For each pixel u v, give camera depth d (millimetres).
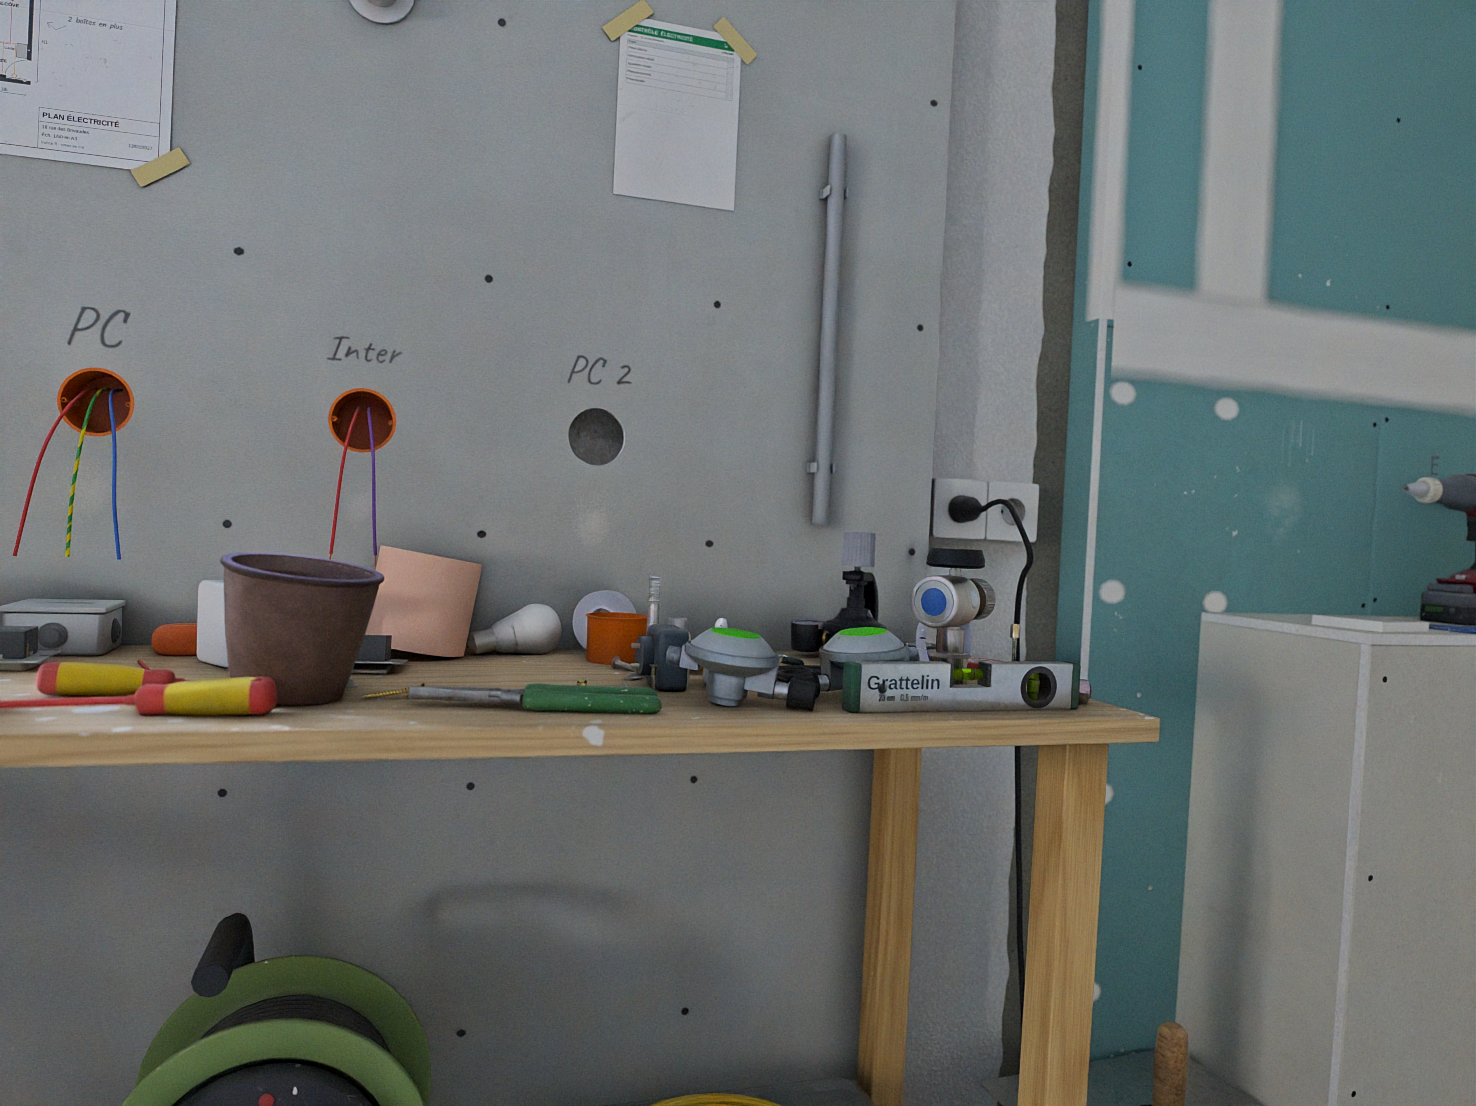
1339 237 1522
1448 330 1596
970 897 1448
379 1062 880
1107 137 1398
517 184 1159
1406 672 1225
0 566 1022
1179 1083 1230
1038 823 948
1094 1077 1369
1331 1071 1231
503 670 1003
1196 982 1451
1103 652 1426
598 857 1218
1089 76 1441
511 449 1169
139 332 1052
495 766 1178
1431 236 1578
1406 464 1580
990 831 1453
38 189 1019
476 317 1152
